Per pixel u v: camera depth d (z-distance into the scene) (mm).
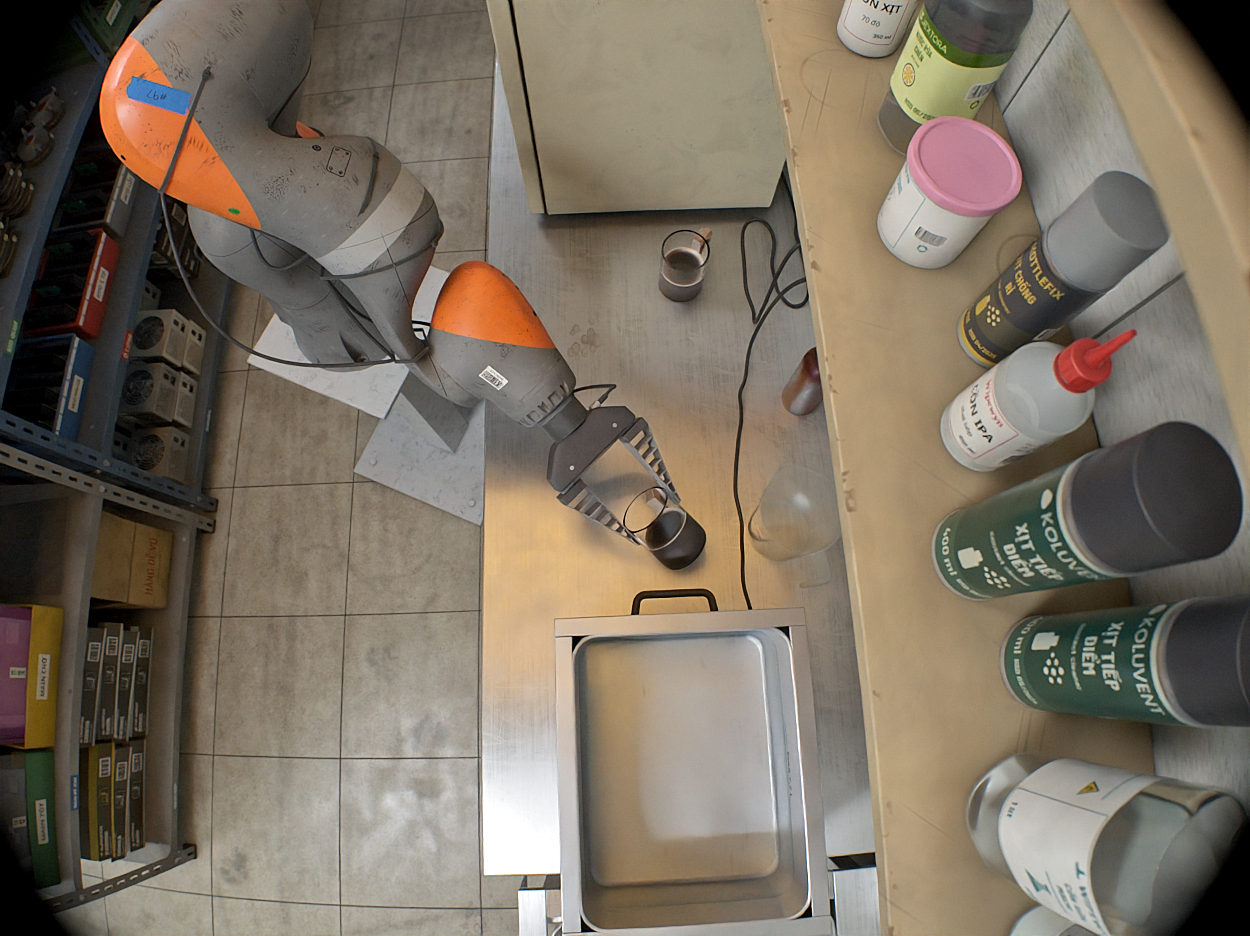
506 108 1209
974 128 434
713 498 1000
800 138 531
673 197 1085
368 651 1765
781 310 1088
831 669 930
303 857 1614
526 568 971
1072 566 302
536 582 965
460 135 2242
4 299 1134
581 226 1133
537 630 946
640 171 1019
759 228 1132
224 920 1560
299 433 1938
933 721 406
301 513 1870
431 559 1834
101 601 1675
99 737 1402
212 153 486
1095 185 324
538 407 762
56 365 1356
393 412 1942
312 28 536
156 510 1592
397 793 1664
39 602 1303
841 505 454
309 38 533
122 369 1477
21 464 1152
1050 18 455
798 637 687
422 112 2274
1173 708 268
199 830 1626
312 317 1057
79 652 1287
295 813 1645
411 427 1929
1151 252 317
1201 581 363
